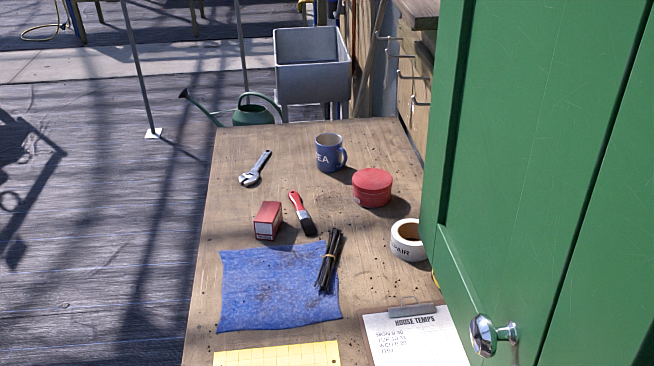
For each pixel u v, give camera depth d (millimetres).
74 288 2396
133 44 3264
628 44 252
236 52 4937
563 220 325
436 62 563
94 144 3517
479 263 501
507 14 400
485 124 460
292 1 6372
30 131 3694
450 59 516
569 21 302
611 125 273
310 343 1050
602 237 285
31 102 4098
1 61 4871
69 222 2812
